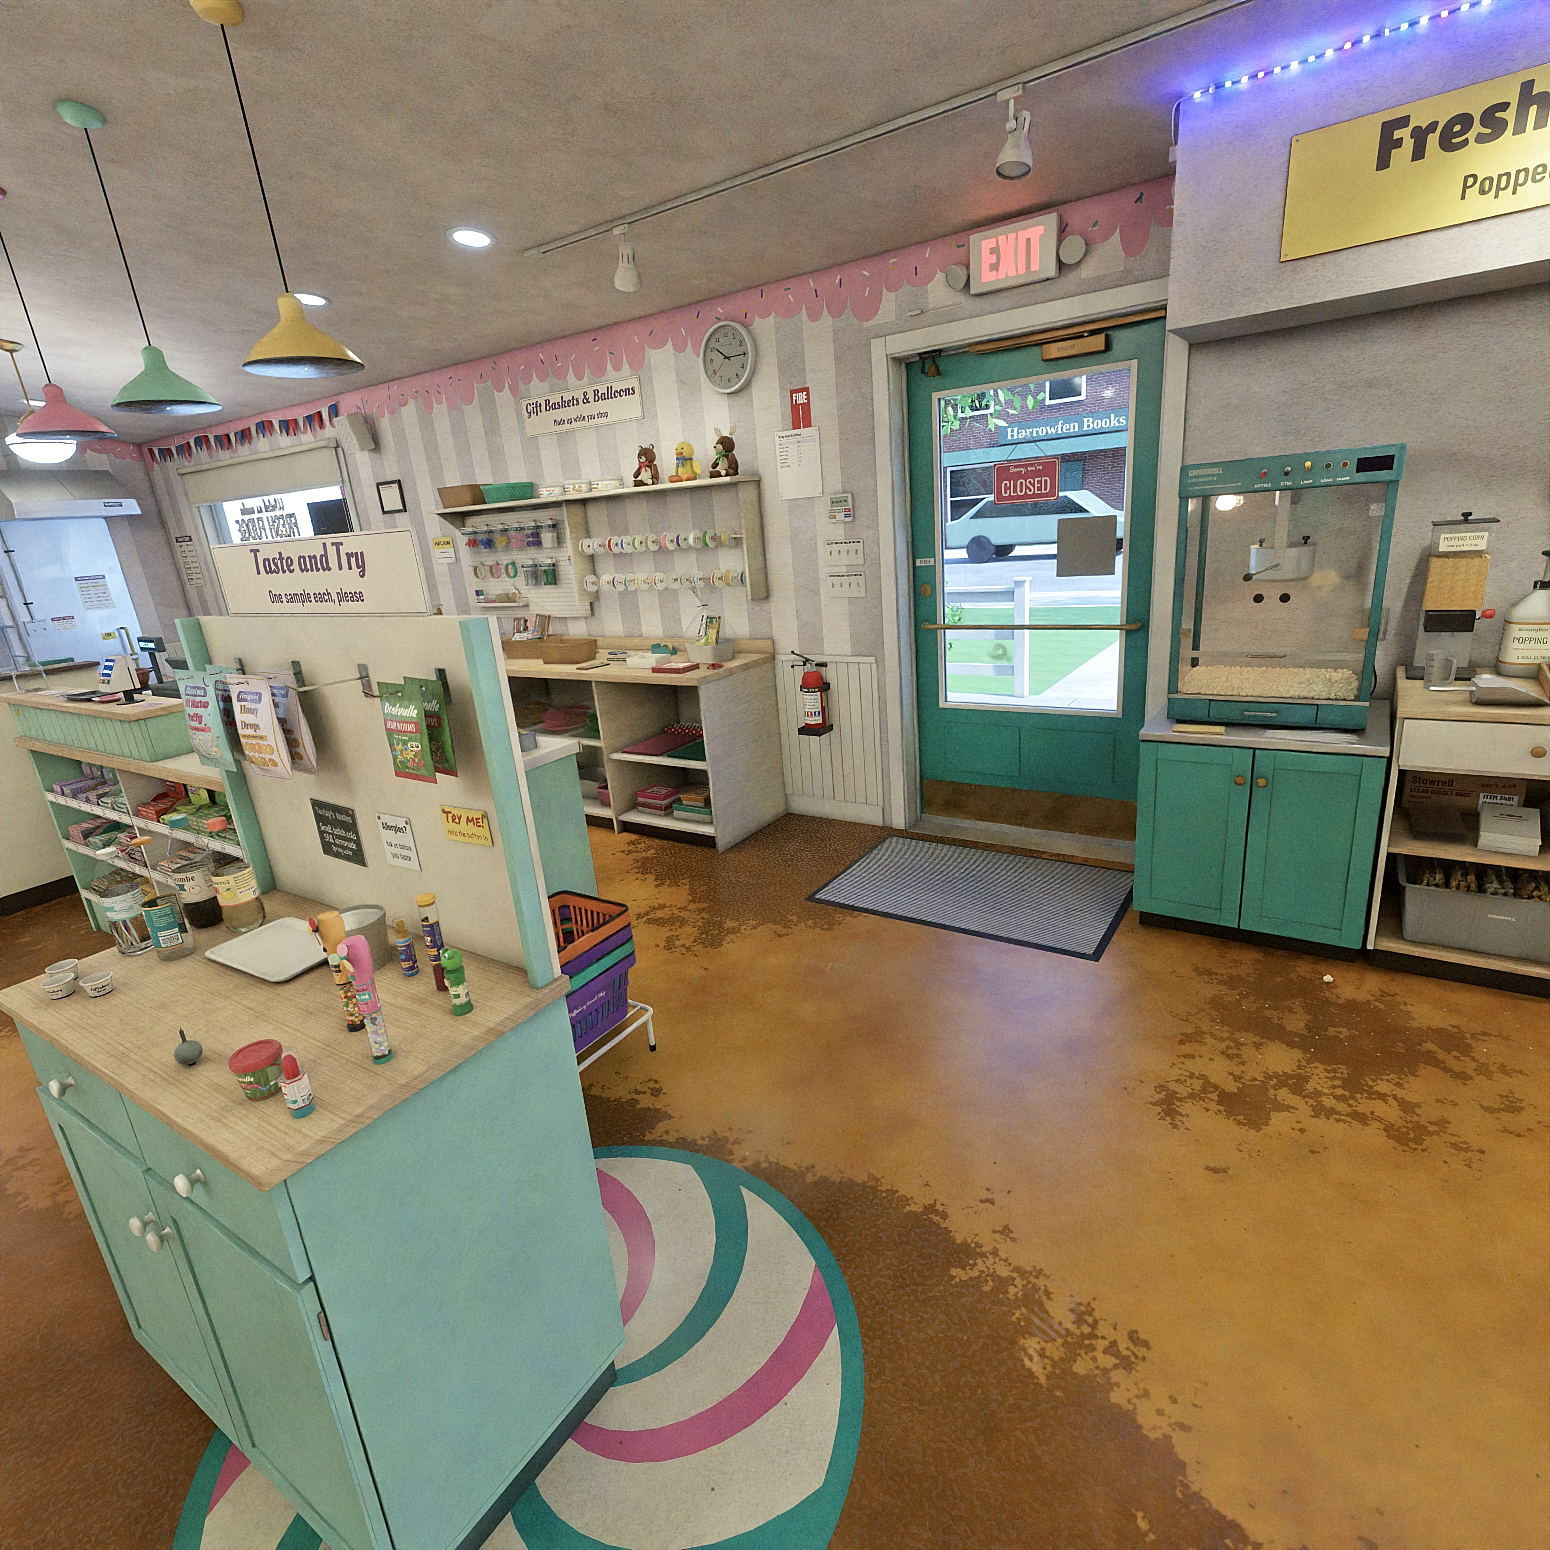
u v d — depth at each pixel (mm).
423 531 5681
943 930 3262
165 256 3635
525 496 4902
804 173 2914
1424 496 2817
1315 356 2863
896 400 3720
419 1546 1297
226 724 1655
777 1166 2168
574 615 5107
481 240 3416
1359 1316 1678
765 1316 1773
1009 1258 1857
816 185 2991
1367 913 3129
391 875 1592
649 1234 1998
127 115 2646
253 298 4077
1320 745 2624
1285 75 2369
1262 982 2766
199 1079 1222
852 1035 2670
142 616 7549
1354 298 2466
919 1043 2603
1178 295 2640
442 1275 1277
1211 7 2143
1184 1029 2565
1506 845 2529
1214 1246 1848
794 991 2939
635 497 4613
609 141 2733
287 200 3139
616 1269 1914
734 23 2206
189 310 4248
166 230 3397
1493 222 2236
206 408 2941
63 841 3799
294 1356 1195
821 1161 2172
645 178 2952
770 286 3836
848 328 3697
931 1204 2013
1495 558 2768
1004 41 2273
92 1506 1550
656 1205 2080
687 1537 1411
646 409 4403
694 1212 2049
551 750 2694
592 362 4503
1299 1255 1813
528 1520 1456
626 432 4517
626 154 2805
